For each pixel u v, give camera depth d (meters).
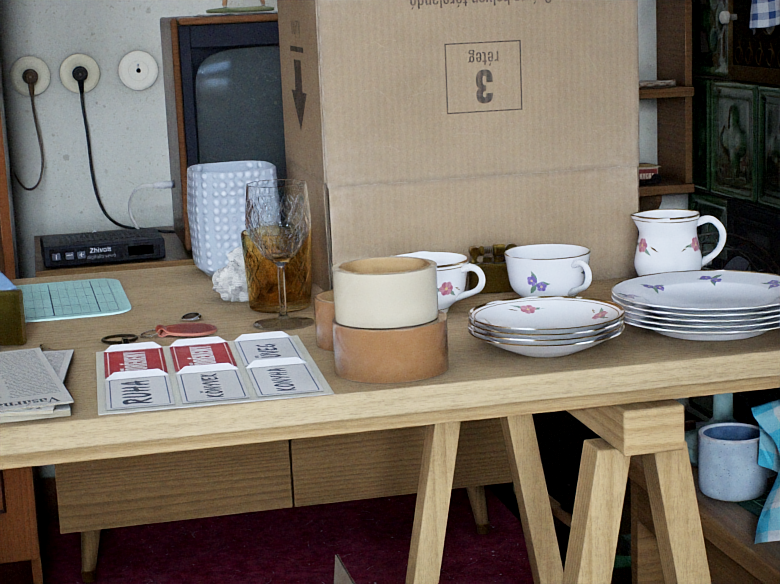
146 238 2.833
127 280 1.885
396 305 1.339
